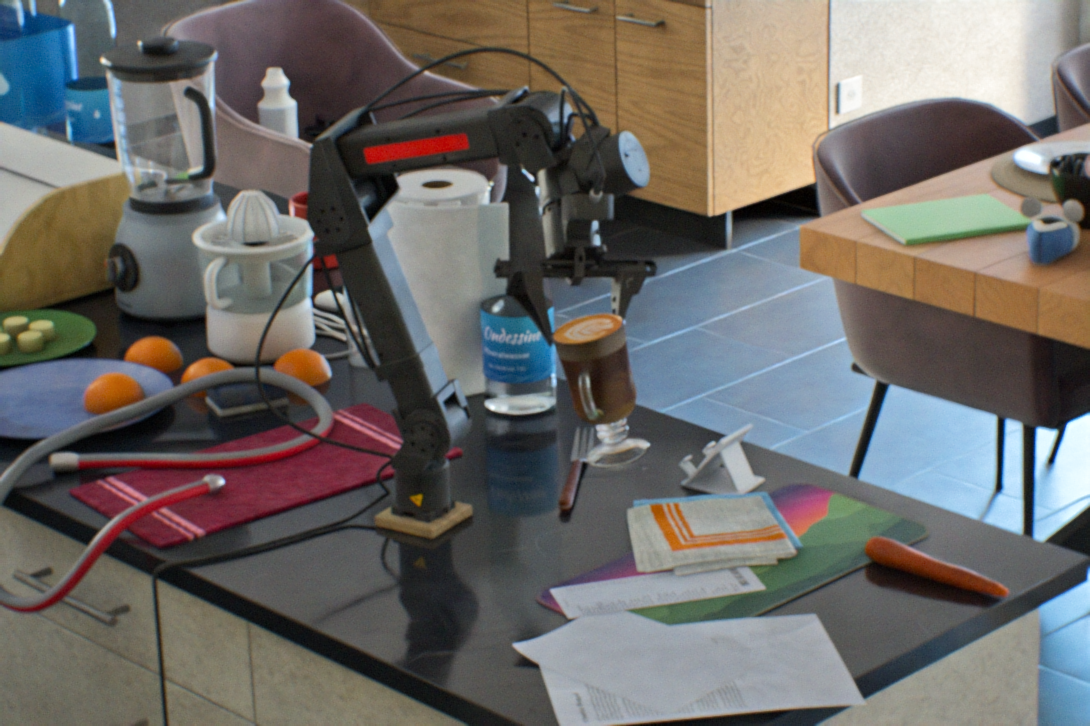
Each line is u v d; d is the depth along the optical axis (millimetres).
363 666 2865
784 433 5767
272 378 3481
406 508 3133
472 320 3495
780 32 6861
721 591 2961
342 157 3018
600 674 2791
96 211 3898
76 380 3596
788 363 6150
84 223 3889
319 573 3038
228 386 3480
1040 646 4823
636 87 6895
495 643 2866
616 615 2913
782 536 3054
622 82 6926
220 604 3027
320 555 3083
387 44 6116
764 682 2767
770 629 2876
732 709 2710
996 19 7468
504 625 2904
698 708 2718
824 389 5996
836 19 7001
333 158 3000
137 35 7871
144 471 3313
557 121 2928
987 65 7487
